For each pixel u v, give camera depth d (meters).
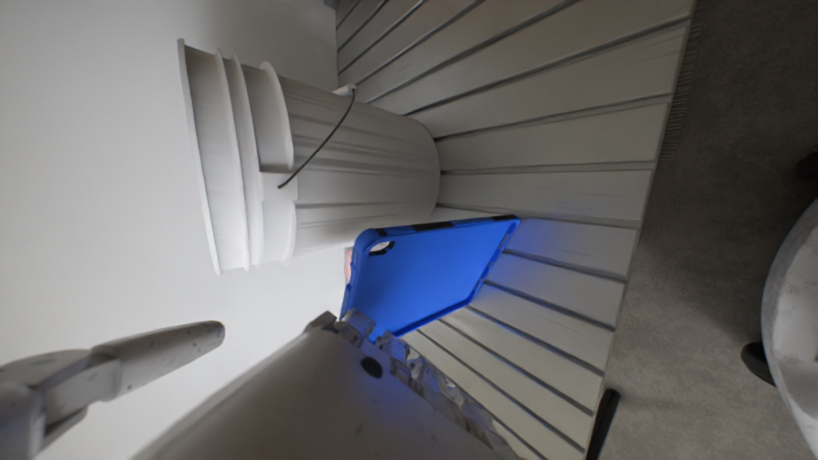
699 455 0.733
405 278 0.265
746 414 0.654
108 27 0.457
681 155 0.689
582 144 0.278
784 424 0.610
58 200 0.457
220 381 0.688
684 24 0.218
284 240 0.320
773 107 0.569
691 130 0.669
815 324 0.392
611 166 0.270
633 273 0.801
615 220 0.273
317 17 0.676
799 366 0.406
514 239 0.357
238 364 0.710
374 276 0.229
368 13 0.576
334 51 0.721
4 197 0.421
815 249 0.384
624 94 0.246
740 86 0.600
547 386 0.350
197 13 0.528
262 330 0.736
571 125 0.285
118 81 0.477
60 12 0.423
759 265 0.610
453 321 0.478
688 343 0.723
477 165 0.391
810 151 0.541
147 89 0.502
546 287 0.329
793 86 0.547
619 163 0.264
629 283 0.813
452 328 0.488
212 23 0.546
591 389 0.302
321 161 0.304
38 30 0.413
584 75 0.269
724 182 0.637
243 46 0.587
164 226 0.556
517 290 0.364
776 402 0.615
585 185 0.281
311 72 0.692
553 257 0.318
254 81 0.276
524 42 0.314
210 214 0.246
